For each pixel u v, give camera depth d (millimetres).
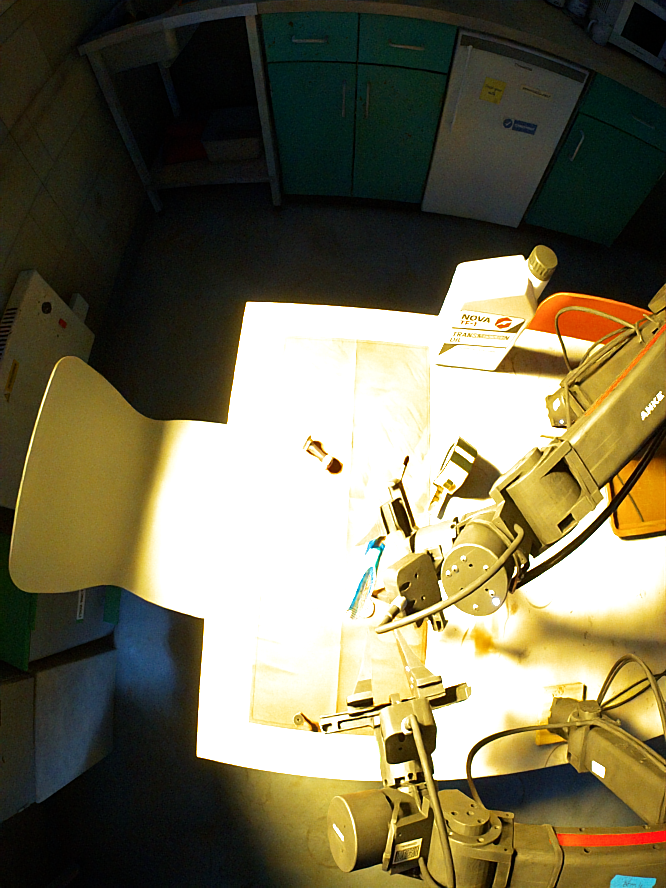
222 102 1714
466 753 509
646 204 1414
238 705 535
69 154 1061
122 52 977
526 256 1659
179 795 1073
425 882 215
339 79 1116
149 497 914
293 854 1020
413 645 557
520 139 1228
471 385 673
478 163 1378
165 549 885
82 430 719
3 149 749
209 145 1483
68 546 683
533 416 656
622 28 791
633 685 514
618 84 867
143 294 1612
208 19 887
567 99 1014
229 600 579
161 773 1093
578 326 732
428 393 668
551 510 292
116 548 827
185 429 961
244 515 615
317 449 622
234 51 1450
